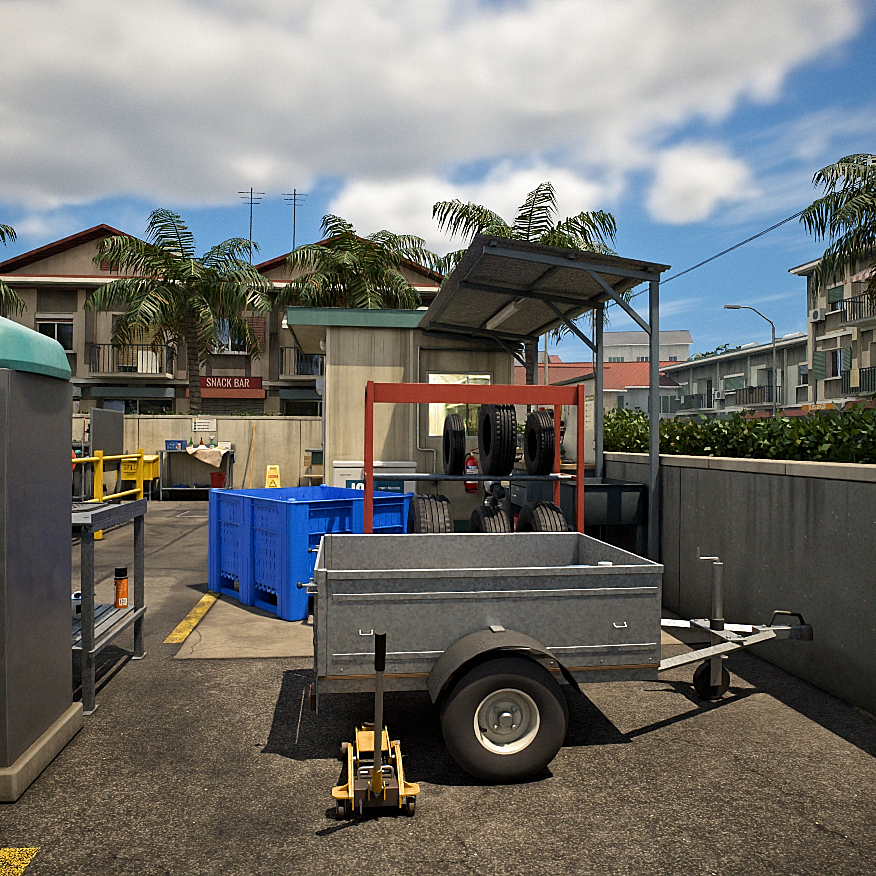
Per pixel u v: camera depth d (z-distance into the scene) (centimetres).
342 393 830.9
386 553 330.3
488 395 410.1
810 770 233.8
